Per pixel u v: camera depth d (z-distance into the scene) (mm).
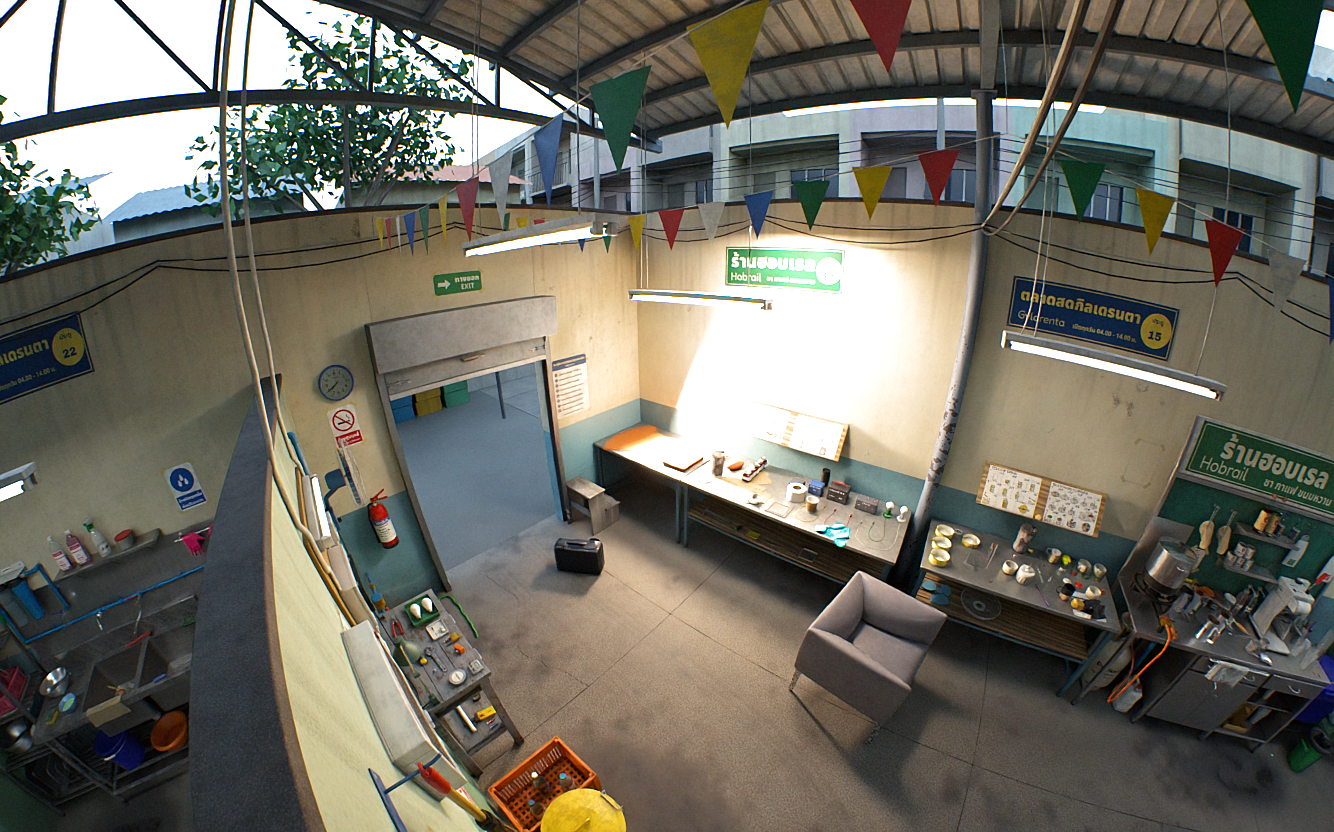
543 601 3076
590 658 2566
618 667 2502
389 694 729
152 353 1180
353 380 2227
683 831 1441
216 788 156
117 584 1004
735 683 2363
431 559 2978
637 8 1948
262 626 367
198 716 213
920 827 1254
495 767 1716
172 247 1154
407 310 2460
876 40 328
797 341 3223
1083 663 1576
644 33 2225
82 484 860
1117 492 1775
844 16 1745
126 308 1007
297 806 183
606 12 1996
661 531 4024
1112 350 1662
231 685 269
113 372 997
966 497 2589
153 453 1240
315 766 276
